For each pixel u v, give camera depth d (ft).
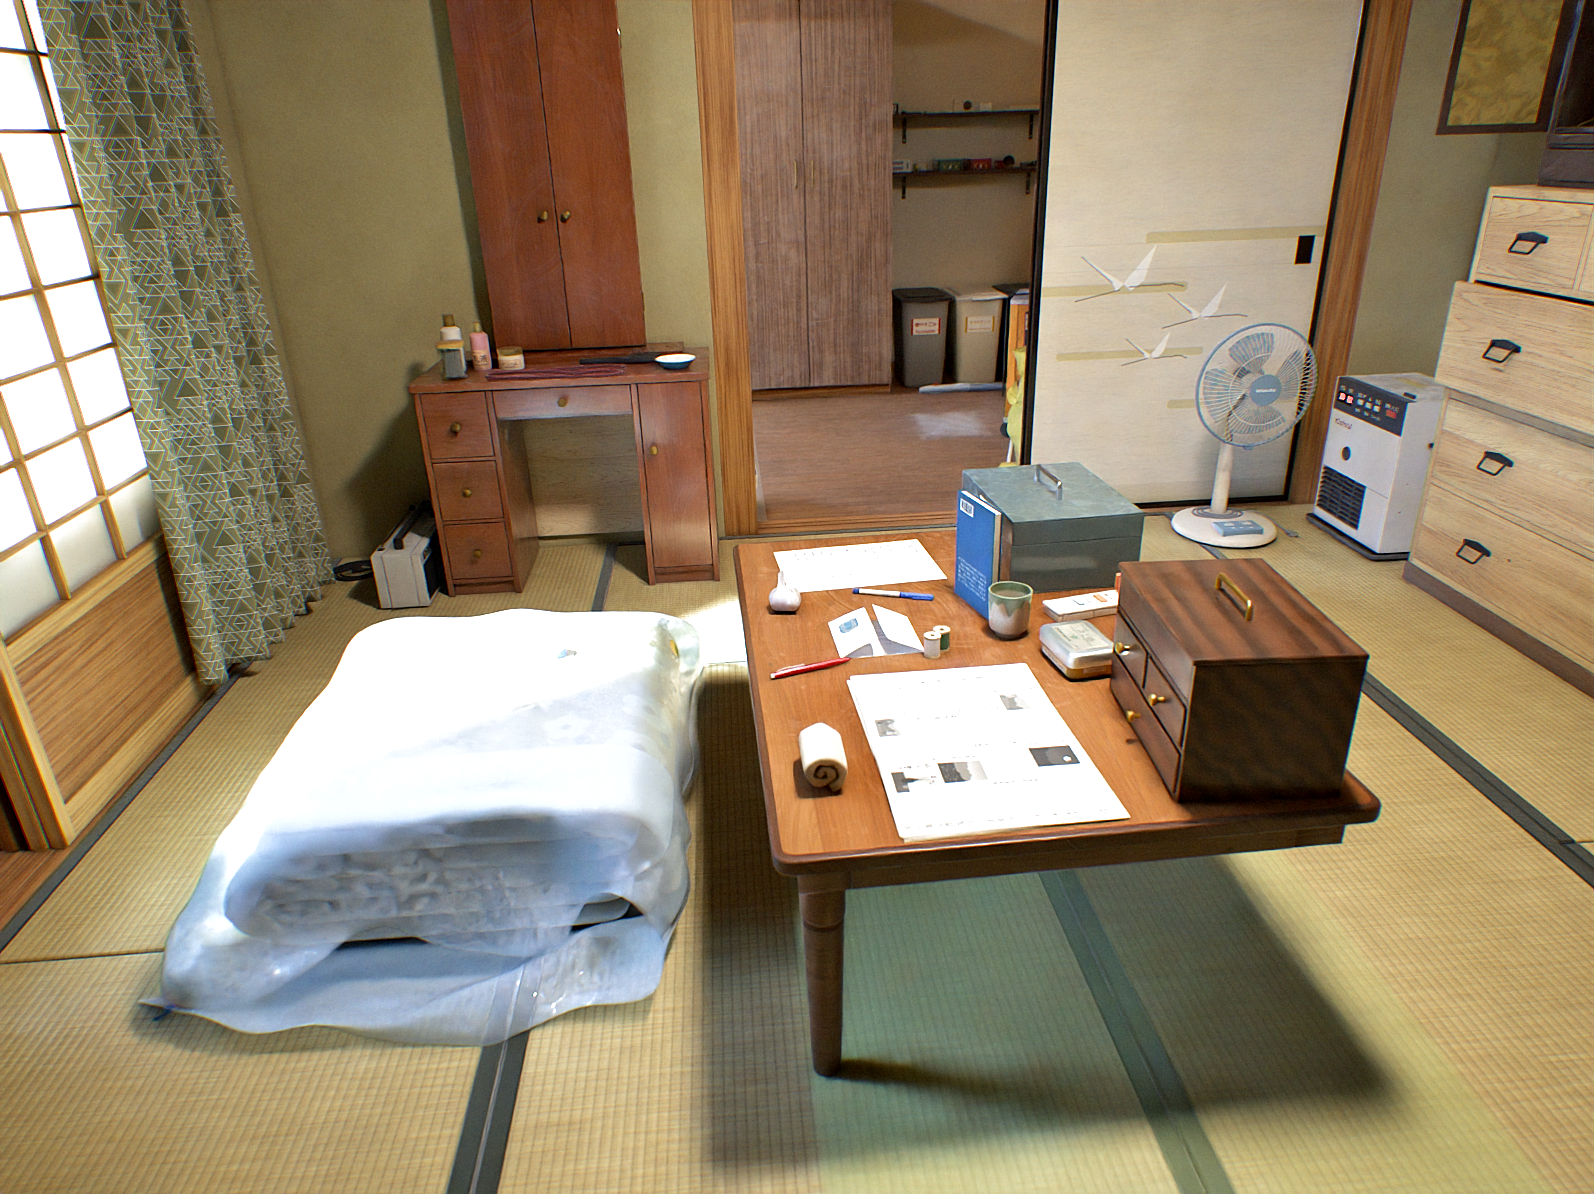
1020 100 16.973
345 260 9.869
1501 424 8.356
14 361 6.412
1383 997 5.096
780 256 15.956
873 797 4.458
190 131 7.702
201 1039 5.081
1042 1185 4.247
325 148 9.481
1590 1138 4.365
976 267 17.969
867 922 5.690
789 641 5.854
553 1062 4.890
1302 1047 4.837
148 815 6.821
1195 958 5.371
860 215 15.810
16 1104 4.765
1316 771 4.297
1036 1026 4.997
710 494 9.757
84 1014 5.253
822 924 4.364
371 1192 4.309
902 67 16.646
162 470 7.411
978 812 4.316
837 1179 4.299
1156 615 4.489
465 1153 4.461
